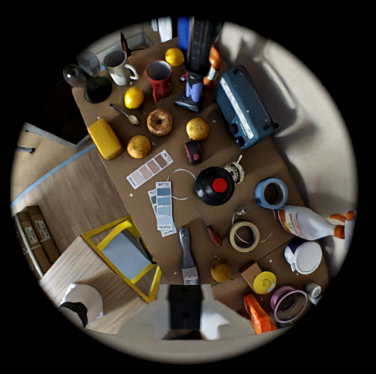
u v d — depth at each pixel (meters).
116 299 0.562
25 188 1.237
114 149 0.462
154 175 0.506
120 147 0.468
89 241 0.591
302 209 0.405
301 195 0.543
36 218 1.154
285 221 0.472
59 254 1.215
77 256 0.563
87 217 1.247
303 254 0.440
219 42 0.501
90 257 0.564
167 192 0.504
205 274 0.503
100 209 1.250
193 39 0.251
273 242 0.509
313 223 0.363
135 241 1.062
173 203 0.505
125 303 0.563
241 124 0.425
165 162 0.506
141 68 0.512
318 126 0.349
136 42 1.233
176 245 0.503
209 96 0.514
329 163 0.369
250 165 0.513
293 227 0.442
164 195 0.503
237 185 0.510
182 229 0.488
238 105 0.396
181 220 0.505
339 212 0.398
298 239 0.498
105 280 0.563
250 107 0.386
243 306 0.503
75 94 0.505
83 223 1.245
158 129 0.481
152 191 0.504
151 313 0.060
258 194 0.487
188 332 1.244
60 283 0.558
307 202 0.527
